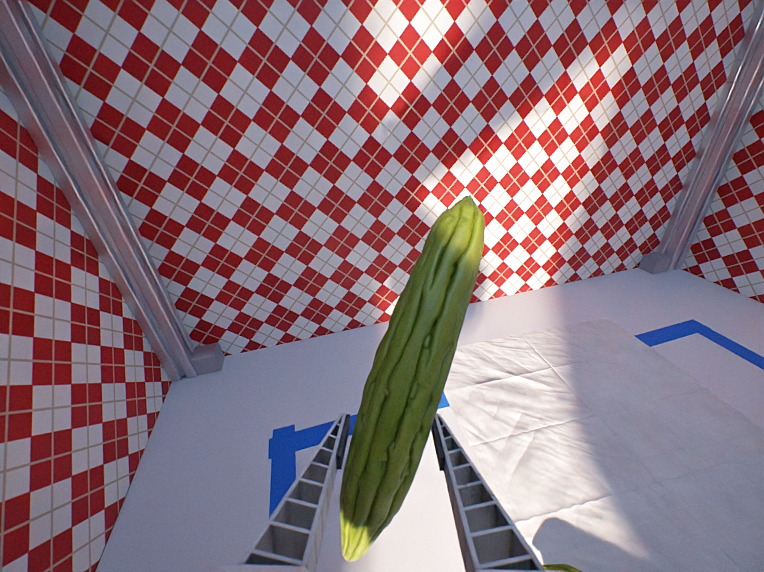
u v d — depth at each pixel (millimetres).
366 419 145
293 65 403
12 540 251
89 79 362
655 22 493
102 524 339
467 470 127
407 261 586
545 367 506
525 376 494
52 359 318
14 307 289
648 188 649
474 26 434
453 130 493
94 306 390
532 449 395
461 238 160
